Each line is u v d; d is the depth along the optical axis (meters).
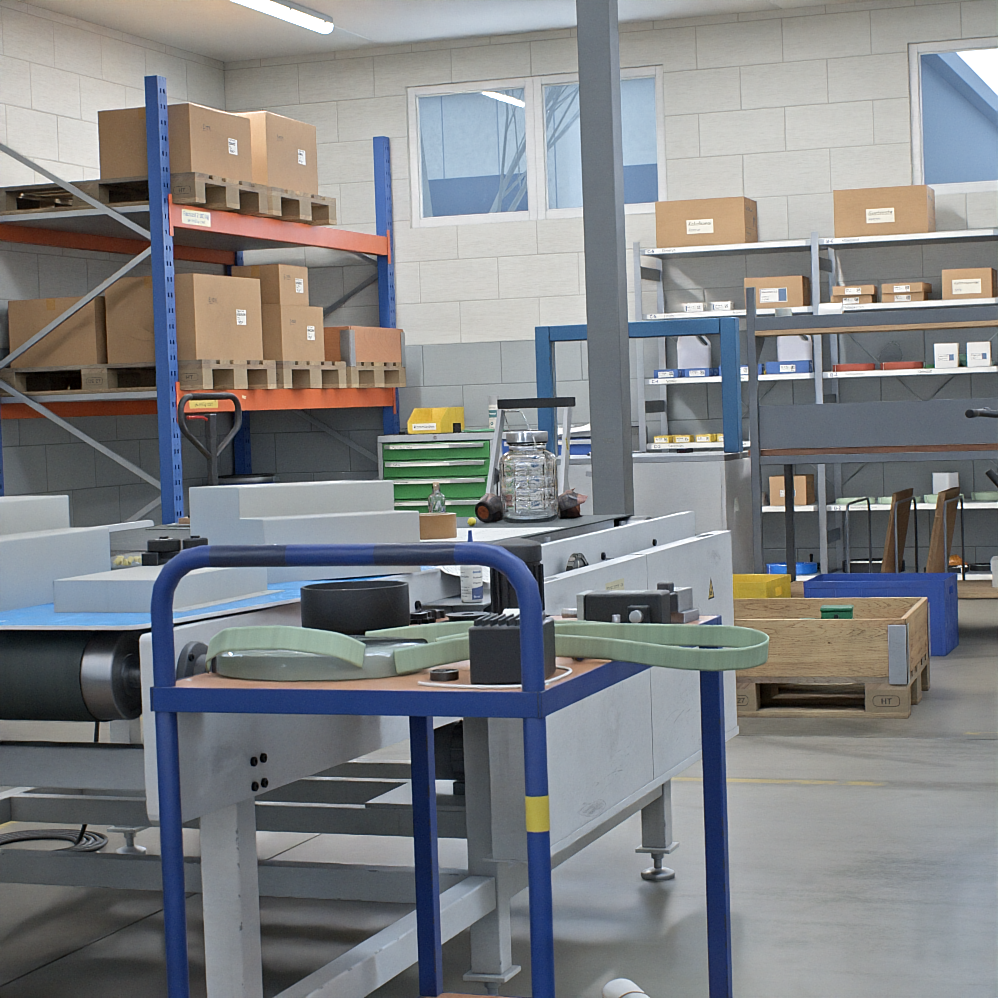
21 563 3.090
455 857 5.421
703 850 5.400
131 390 10.599
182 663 2.799
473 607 3.718
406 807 4.685
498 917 3.993
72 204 11.368
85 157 11.808
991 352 11.558
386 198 12.960
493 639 2.534
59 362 10.786
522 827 3.882
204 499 3.505
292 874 4.135
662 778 4.633
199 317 10.553
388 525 3.516
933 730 7.170
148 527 5.423
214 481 9.357
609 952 4.431
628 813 4.808
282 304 11.402
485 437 12.302
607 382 8.848
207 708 2.596
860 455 9.715
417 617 3.282
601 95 8.792
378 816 4.709
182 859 2.635
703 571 5.012
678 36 12.420
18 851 4.367
